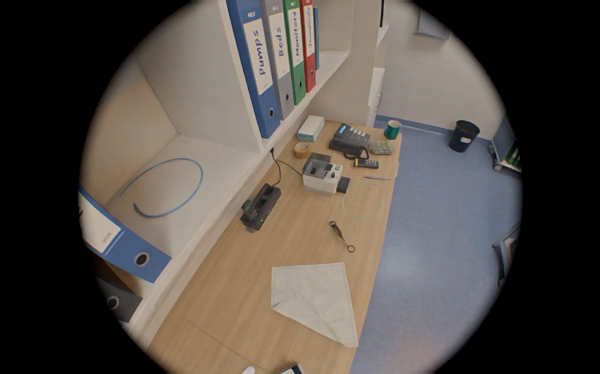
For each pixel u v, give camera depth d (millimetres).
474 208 1660
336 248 793
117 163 427
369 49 976
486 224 1545
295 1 420
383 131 1256
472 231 1525
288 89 529
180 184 432
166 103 475
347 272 729
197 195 406
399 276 1381
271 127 505
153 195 419
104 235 204
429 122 2326
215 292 718
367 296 670
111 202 418
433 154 2146
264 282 732
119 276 301
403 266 1422
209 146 513
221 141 506
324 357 565
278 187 1026
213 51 310
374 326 1197
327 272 735
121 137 419
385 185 974
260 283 730
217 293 716
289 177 1065
